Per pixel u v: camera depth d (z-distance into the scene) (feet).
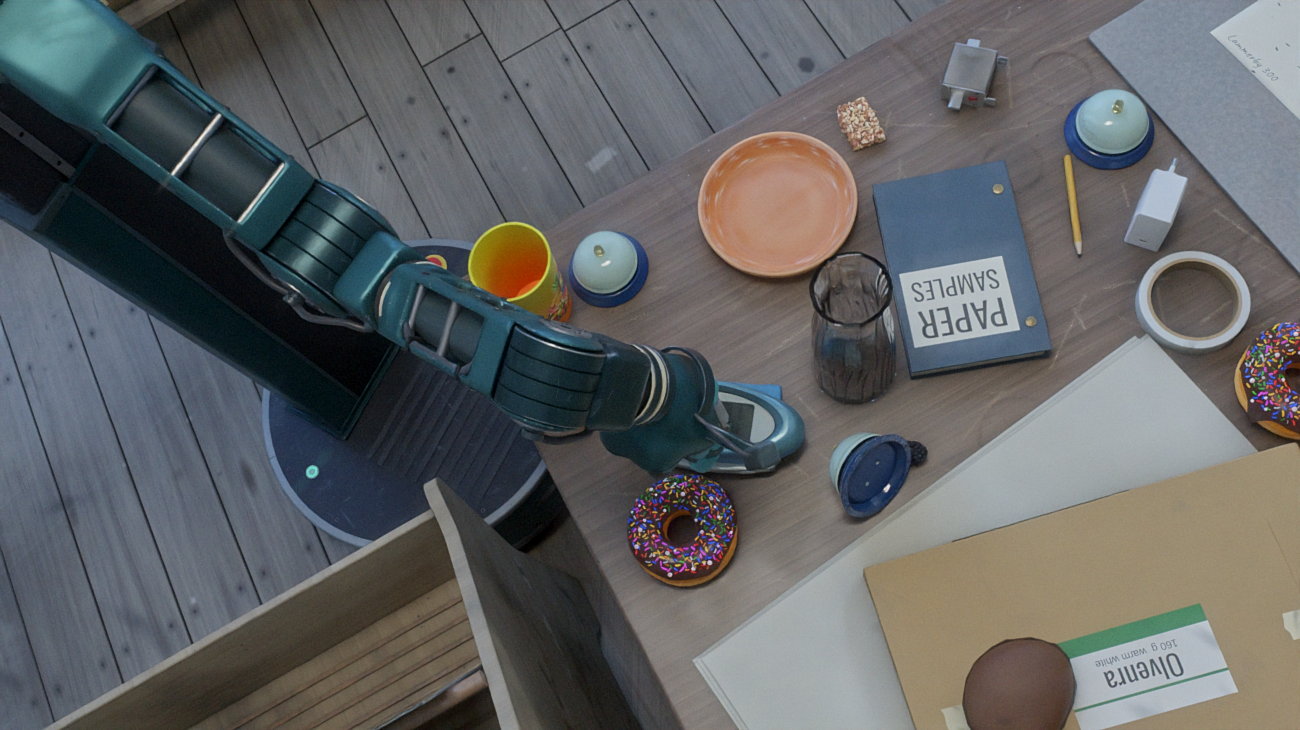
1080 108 4.028
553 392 2.673
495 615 4.410
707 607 3.810
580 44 8.060
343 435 6.553
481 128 7.995
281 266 3.155
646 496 3.810
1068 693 3.369
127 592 7.414
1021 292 3.860
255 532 7.383
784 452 3.774
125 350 7.964
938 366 3.835
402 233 7.855
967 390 3.874
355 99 8.252
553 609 5.628
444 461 6.422
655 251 4.231
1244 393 3.618
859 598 3.708
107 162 4.303
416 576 4.986
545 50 8.092
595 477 4.012
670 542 3.769
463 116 8.050
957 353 3.837
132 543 7.512
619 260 4.094
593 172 7.733
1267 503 3.497
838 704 3.623
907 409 3.891
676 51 7.905
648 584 3.868
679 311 4.143
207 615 7.271
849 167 4.195
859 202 4.147
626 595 3.870
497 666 4.070
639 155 7.725
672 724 6.573
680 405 2.993
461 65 8.182
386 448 6.502
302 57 8.447
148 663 7.243
